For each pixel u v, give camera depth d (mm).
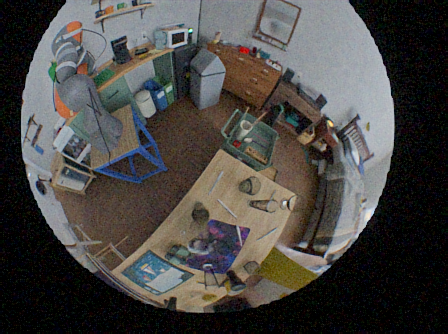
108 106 725
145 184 999
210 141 1405
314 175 1174
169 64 1197
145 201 887
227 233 327
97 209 605
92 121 320
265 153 629
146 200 897
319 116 1038
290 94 1212
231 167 521
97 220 503
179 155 1256
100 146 380
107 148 395
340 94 766
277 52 1200
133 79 1255
